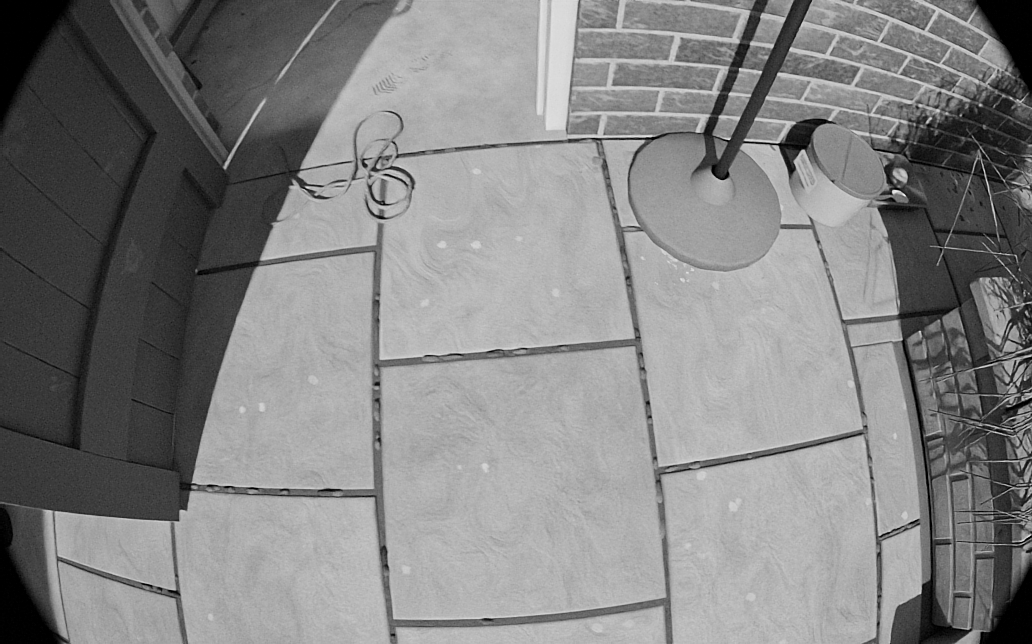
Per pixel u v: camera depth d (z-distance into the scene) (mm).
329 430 826
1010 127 810
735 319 891
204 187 898
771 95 885
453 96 1080
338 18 1224
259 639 687
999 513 528
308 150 1035
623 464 806
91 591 675
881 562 719
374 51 1153
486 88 1088
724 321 890
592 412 837
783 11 664
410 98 1082
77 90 470
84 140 518
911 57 699
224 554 741
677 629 704
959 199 1022
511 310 898
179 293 851
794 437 813
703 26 724
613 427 828
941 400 742
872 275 928
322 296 911
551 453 815
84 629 635
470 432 827
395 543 762
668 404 839
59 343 499
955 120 853
